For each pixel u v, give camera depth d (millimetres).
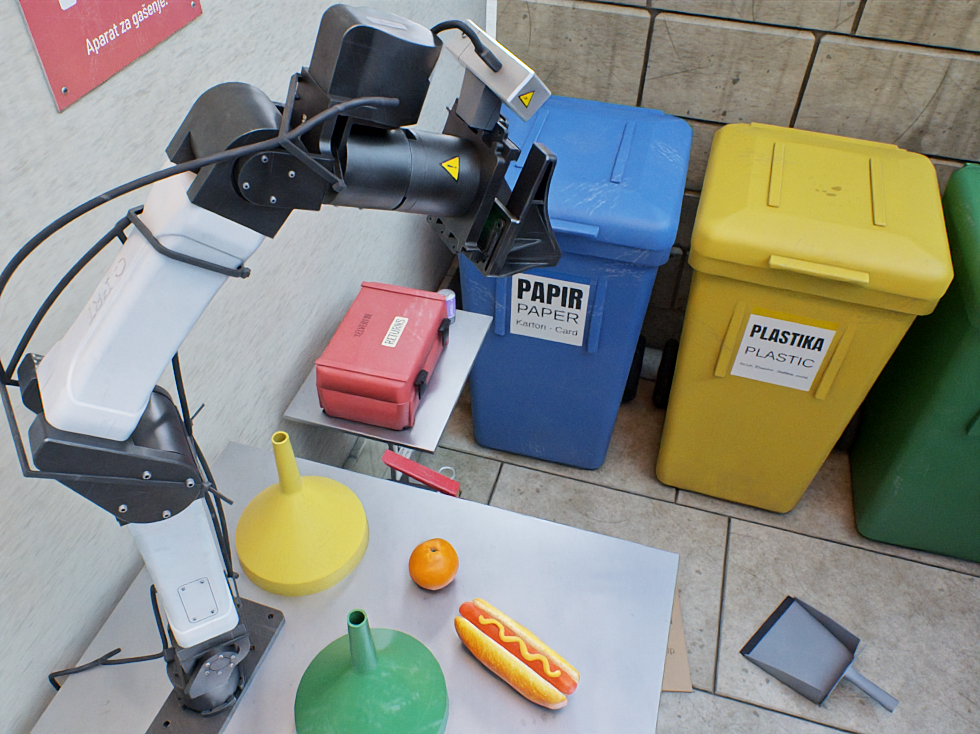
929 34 1778
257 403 1264
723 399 1886
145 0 820
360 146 508
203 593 710
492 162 553
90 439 529
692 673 1840
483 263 593
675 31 1924
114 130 821
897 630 1929
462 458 2272
